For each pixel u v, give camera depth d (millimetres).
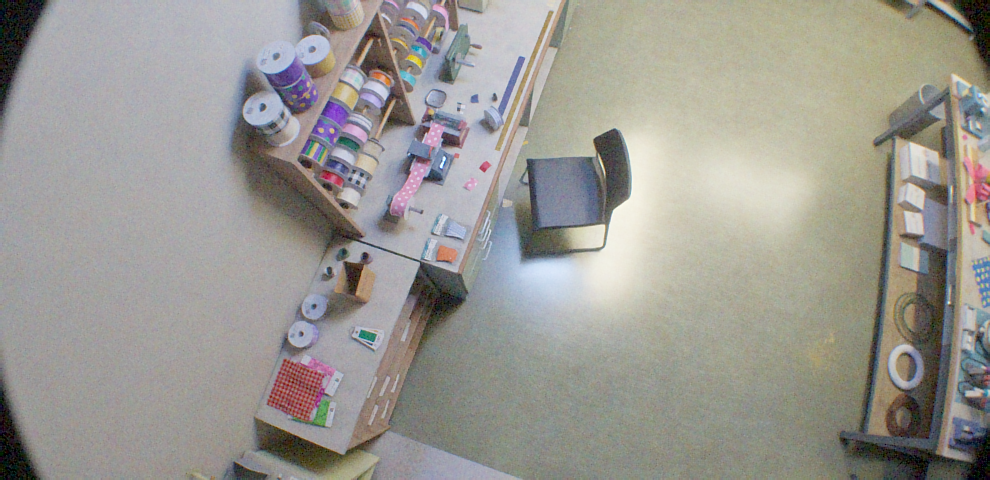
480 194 2159
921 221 2823
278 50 1179
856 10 3657
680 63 3436
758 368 2820
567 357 2834
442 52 2376
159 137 999
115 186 919
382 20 1573
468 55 2371
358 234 2089
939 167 2914
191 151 1115
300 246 1844
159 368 1227
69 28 683
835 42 3541
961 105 2330
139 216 1013
